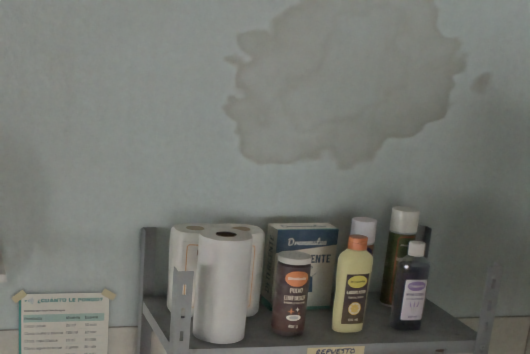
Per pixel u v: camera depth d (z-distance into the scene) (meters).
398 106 2.269
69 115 2.130
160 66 2.130
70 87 2.109
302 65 2.190
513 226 2.440
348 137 2.272
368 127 2.273
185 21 2.106
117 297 2.304
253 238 2.123
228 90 2.178
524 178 2.398
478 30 2.240
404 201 2.358
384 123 2.277
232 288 1.979
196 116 2.185
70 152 2.159
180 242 2.118
